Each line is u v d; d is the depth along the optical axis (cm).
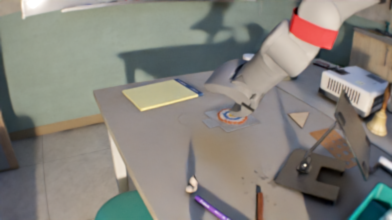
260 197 45.1
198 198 44.3
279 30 35.4
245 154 57.8
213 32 227.3
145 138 61.9
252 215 42.0
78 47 176.8
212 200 45.3
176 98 80.3
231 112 58.2
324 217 40.2
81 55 180.6
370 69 203.2
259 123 70.2
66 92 186.0
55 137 186.2
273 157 56.9
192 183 46.4
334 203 42.0
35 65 164.5
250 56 90.4
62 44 169.5
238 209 43.3
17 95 164.9
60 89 182.5
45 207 123.1
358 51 211.4
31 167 151.3
